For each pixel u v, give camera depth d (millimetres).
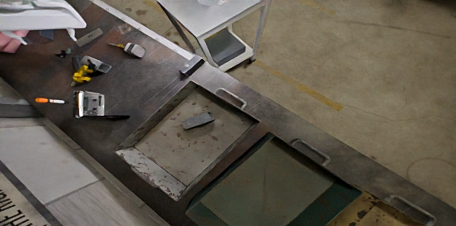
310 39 1355
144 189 442
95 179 501
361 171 389
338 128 1213
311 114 1252
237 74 1377
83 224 373
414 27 1273
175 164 441
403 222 360
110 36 541
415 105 1179
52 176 432
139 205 507
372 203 317
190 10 643
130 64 514
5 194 321
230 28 1171
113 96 501
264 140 382
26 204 326
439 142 1122
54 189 405
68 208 385
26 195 341
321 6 1393
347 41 1316
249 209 400
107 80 514
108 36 542
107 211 432
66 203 392
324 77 1288
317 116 1245
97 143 481
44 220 319
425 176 1098
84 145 485
